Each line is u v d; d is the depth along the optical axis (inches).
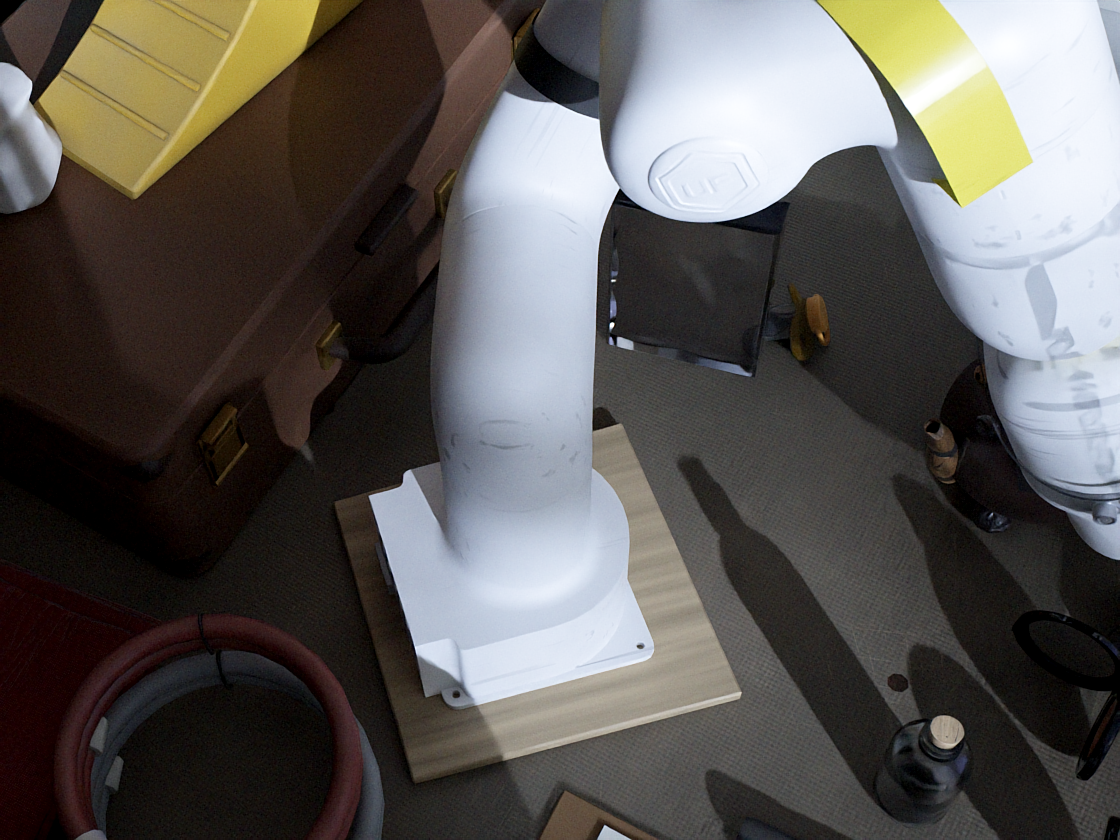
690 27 20.39
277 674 34.64
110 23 39.54
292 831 34.11
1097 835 30.63
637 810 32.80
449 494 30.93
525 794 33.50
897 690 33.13
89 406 34.39
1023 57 18.34
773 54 19.50
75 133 39.01
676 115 20.14
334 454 39.70
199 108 37.66
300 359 37.53
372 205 37.30
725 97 19.85
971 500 35.32
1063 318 21.77
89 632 37.43
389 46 39.17
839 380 37.87
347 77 38.83
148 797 35.28
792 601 34.80
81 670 37.00
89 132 38.83
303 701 34.95
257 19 37.44
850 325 38.73
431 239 41.28
